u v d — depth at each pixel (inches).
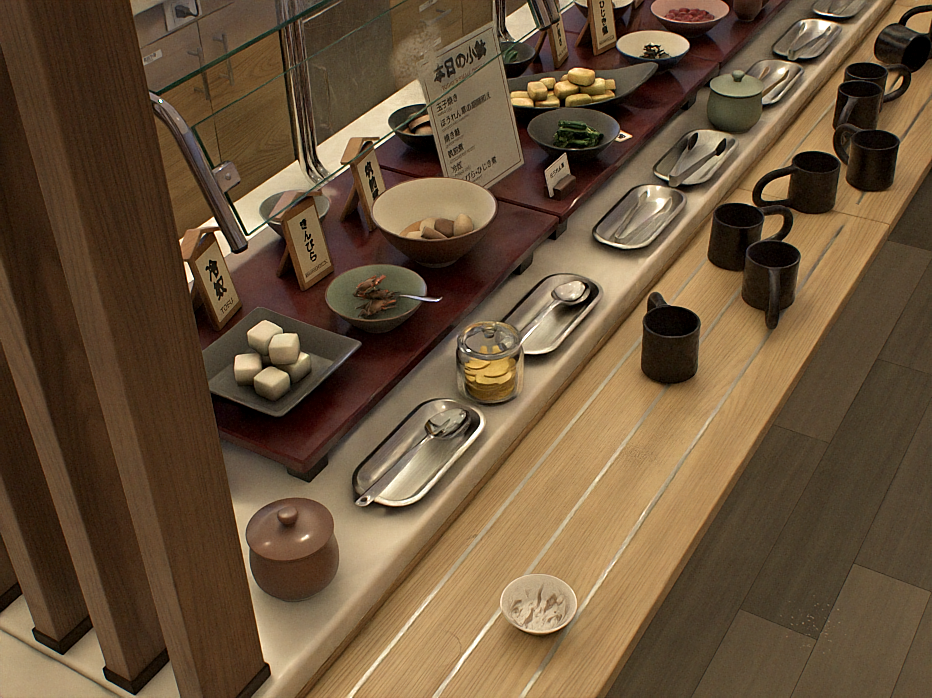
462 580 55.57
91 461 42.39
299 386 58.97
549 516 58.72
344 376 60.13
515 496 59.92
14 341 38.59
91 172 32.82
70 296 39.19
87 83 31.79
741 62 96.01
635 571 55.69
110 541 44.57
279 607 52.05
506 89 74.90
